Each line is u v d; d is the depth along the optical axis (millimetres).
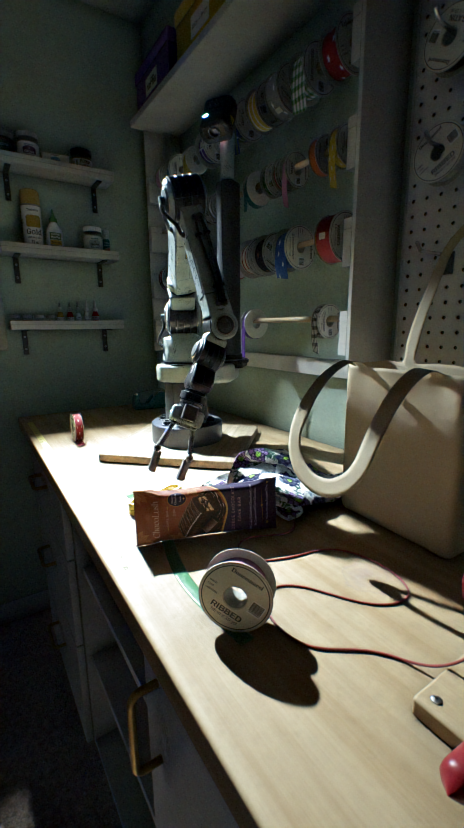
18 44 1348
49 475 826
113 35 1499
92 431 1124
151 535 529
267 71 996
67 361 1607
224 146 846
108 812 993
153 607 415
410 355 610
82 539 599
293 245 863
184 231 654
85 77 1472
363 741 279
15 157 1309
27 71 1374
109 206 1594
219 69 1032
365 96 654
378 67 658
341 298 892
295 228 858
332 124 853
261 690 319
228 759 268
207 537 552
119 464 850
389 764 264
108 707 1069
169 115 1254
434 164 611
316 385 533
